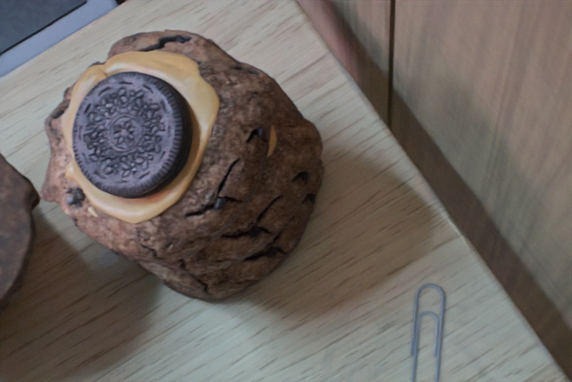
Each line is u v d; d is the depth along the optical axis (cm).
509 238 61.5
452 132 59.8
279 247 57.2
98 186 50.0
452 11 50.0
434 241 58.5
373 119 60.2
